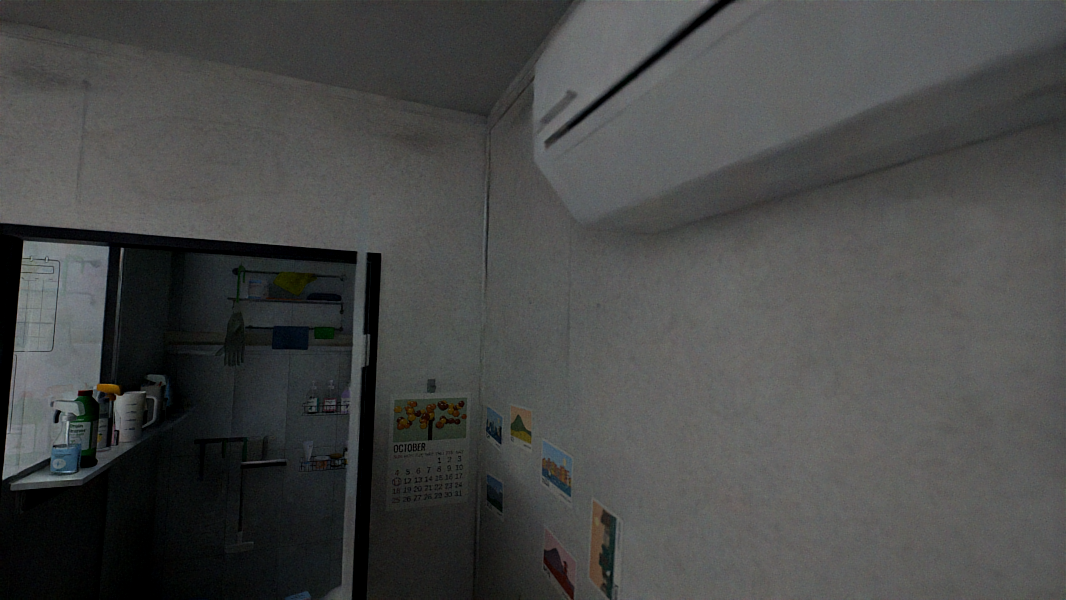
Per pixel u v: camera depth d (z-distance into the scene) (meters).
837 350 0.456
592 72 0.517
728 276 0.585
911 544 0.392
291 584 3.029
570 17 0.602
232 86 1.290
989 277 0.353
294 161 1.339
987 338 0.353
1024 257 0.336
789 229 0.510
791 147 0.380
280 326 2.970
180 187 1.235
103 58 1.187
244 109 1.299
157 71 1.228
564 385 0.972
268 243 1.305
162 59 1.227
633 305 0.765
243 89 1.300
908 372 0.400
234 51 1.220
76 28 1.139
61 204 1.143
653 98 0.438
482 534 1.411
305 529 3.074
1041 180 0.330
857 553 0.431
